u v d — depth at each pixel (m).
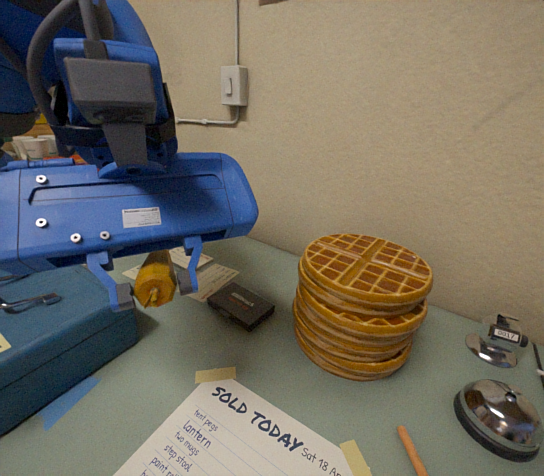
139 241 0.209
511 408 0.294
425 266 0.366
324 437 0.304
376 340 0.325
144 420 0.313
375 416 0.328
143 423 0.310
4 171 0.210
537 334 0.455
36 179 0.197
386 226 0.544
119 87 0.149
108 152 0.236
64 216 0.196
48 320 0.330
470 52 0.389
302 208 0.649
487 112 0.399
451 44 0.398
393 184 0.510
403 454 0.292
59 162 0.221
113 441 0.292
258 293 0.538
